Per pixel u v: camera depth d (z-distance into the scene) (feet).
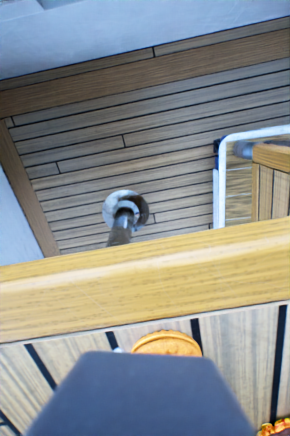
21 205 2.865
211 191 2.846
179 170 2.723
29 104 2.385
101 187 2.790
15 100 2.366
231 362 0.446
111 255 0.378
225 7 1.614
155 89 2.353
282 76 2.331
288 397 0.504
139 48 2.098
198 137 2.567
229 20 1.868
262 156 1.386
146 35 1.828
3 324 0.385
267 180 1.384
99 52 1.992
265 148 1.338
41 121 2.457
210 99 2.405
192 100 2.405
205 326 0.401
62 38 1.580
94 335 0.404
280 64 2.286
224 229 0.387
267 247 0.334
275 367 0.456
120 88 2.342
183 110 2.444
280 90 2.385
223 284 0.359
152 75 2.300
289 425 0.512
